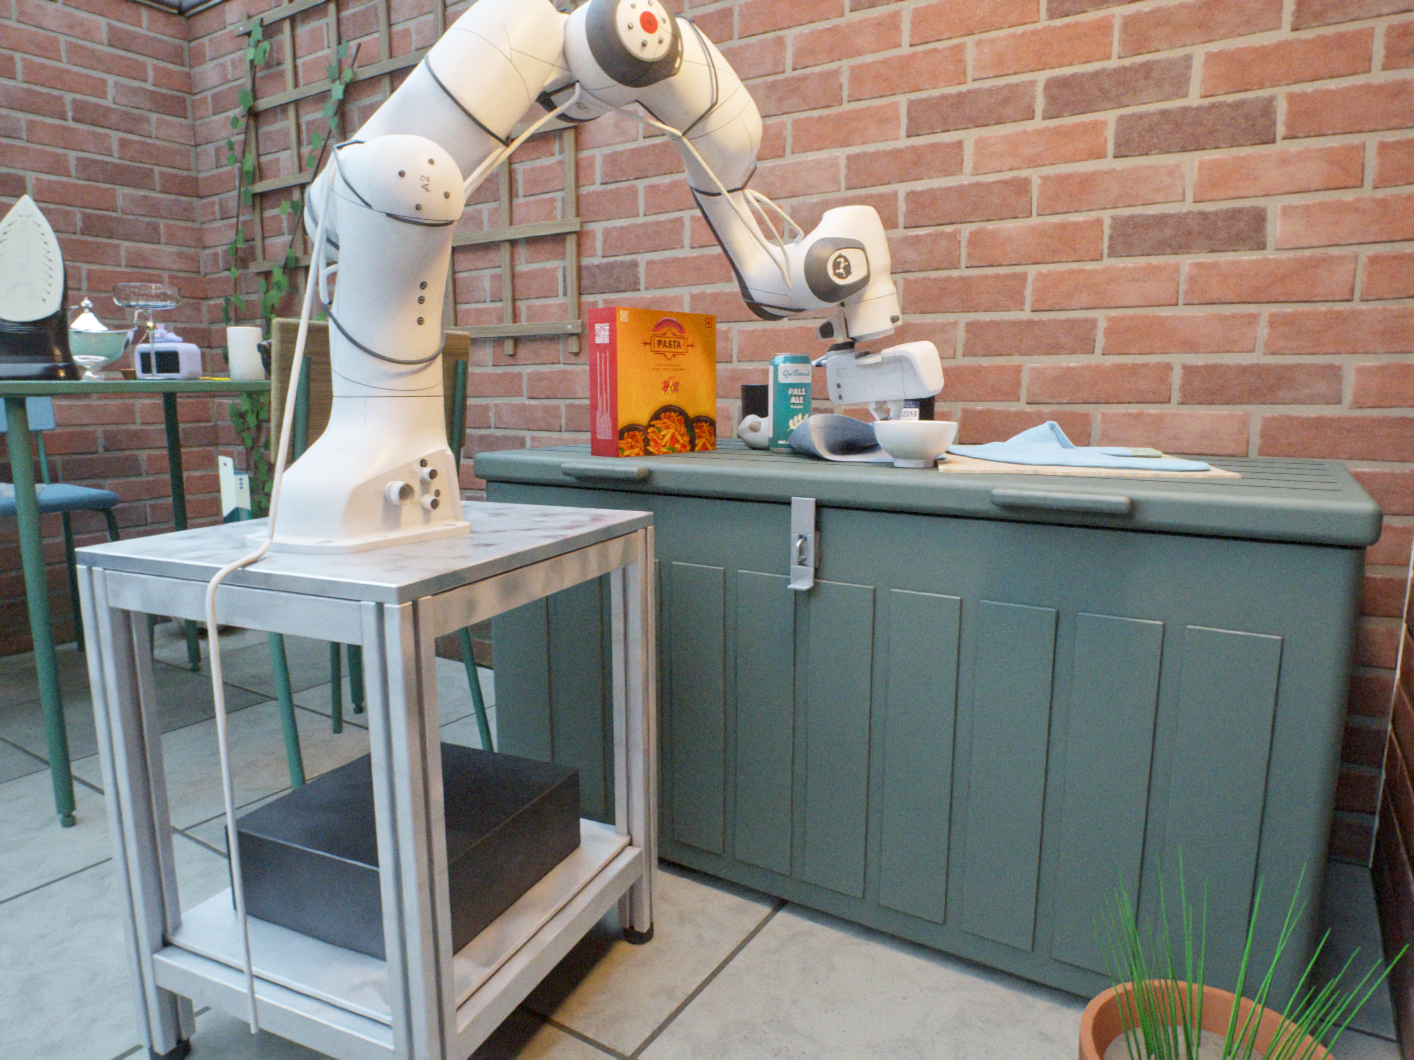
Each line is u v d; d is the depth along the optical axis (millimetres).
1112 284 1395
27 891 1256
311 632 735
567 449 1465
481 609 790
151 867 894
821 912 1219
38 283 1369
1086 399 1439
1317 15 1206
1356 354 1241
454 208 840
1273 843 882
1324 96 1216
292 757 1297
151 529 2663
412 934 739
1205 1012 792
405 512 891
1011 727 1006
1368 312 1226
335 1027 800
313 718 1934
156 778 894
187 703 2023
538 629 1381
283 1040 971
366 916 874
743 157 1116
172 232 2636
